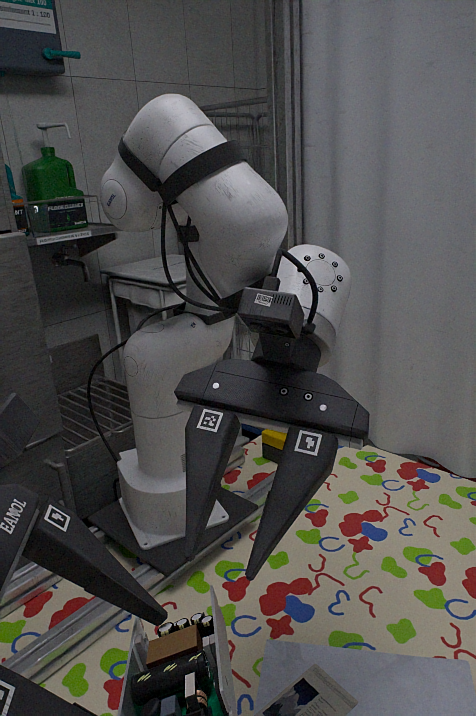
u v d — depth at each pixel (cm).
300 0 83.9
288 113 86.1
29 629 64.1
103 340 232.8
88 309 224.1
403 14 73.9
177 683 33.6
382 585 67.6
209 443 43.8
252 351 254.7
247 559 73.2
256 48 264.2
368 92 81.8
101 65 206.4
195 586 69.1
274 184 91.4
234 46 254.0
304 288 47.3
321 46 84.4
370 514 80.8
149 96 225.0
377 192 85.4
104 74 208.0
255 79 268.6
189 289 74.9
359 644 59.7
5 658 60.5
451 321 83.4
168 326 68.7
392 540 75.2
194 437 44.4
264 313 39.4
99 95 208.3
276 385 45.1
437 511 80.6
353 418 42.3
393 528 77.5
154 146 52.9
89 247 208.8
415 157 78.9
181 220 64.6
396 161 80.6
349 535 76.6
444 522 78.2
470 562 70.4
